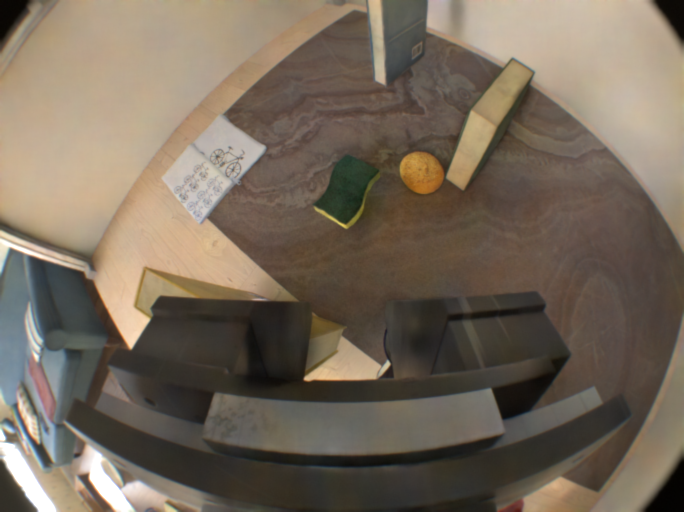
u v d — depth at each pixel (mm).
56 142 312
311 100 547
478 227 441
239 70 614
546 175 443
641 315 337
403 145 493
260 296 444
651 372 290
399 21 389
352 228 469
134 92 425
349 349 426
